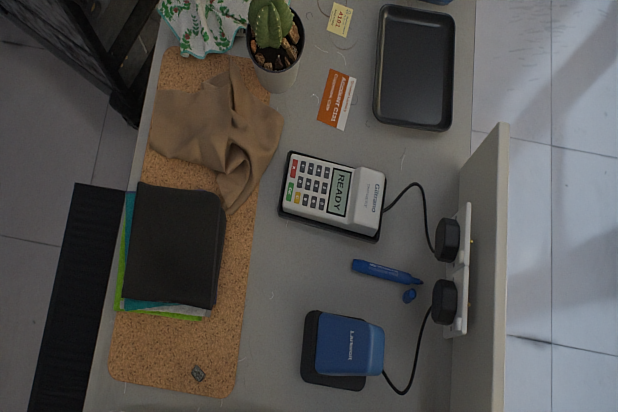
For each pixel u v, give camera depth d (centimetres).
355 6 91.6
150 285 76.4
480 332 66.8
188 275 76.9
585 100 190.7
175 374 76.2
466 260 66.4
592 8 199.8
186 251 77.7
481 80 191.4
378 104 86.8
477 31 196.1
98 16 138.5
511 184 182.3
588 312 172.7
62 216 175.2
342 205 78.7
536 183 182.7
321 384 75.0
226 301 78.8
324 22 90.7
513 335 170.2
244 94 85.9
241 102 85.4
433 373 77.5
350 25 90.7
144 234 78.1
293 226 82.1
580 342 170.3
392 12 90.3
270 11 71.7
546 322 171.5
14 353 164.6
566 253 177.1
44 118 183.1
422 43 89.8
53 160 179.6
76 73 187.4
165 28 89.5
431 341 78.6
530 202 181.0
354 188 78.7
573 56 194.8
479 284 69.2
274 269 80.4
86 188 177.0
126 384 75.9
